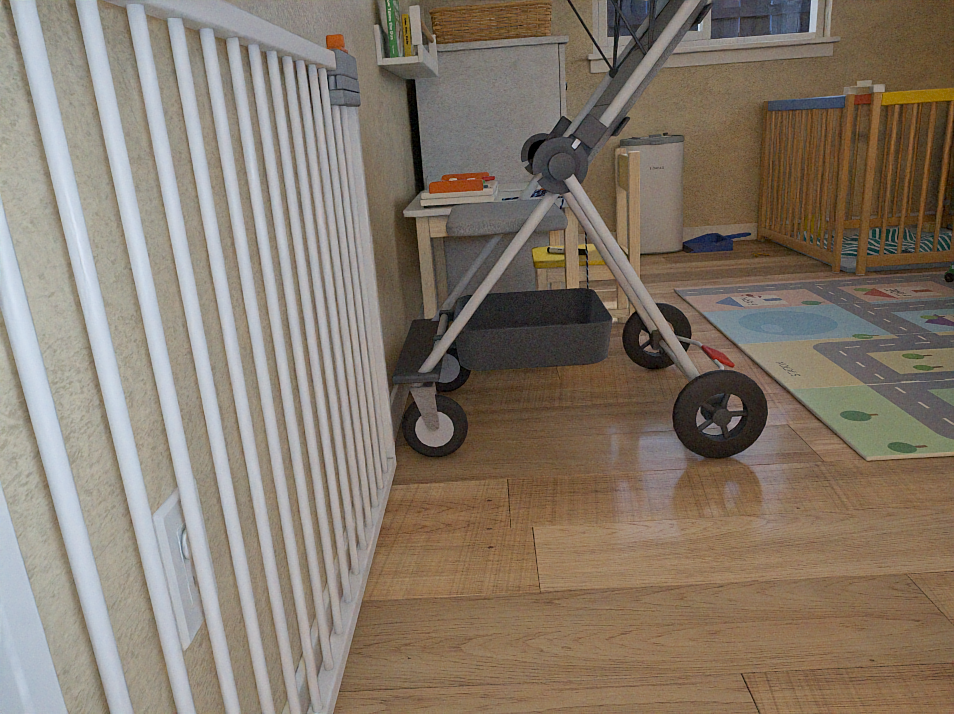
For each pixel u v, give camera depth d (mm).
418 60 1777
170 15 503
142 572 498
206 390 531
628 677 899
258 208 674
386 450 1349
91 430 447
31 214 401
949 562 1074
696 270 3116
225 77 718
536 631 990
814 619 976
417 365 1510
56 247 422
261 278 792
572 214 1914
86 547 362
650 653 936
